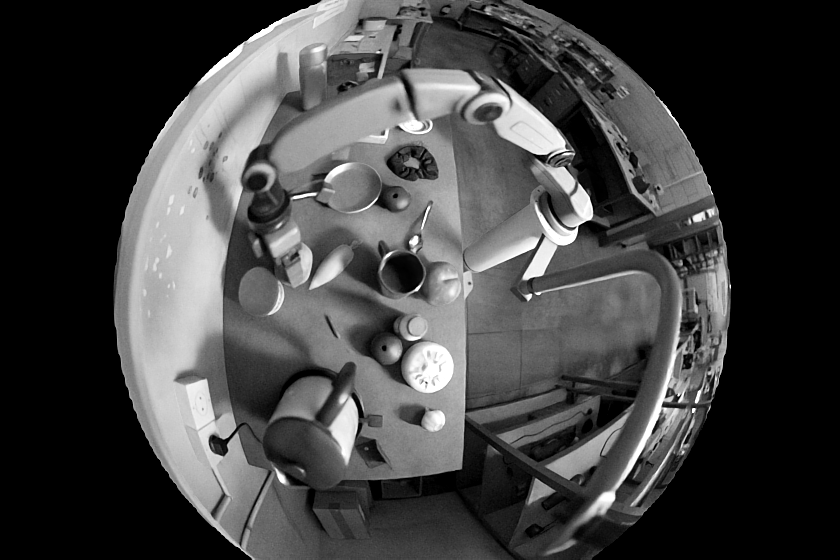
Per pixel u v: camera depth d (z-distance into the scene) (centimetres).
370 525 80.2
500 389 152.0
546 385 161.7
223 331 40.4
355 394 44.7
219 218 35.9
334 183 49.3
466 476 126.7
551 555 37.1
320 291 47.3
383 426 47.3
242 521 18.4
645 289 223.6
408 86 17.5
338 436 27.1
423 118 22.4
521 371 157.0
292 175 47.7
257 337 42.8
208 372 31.7
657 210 112.2
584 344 175.9
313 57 28.0
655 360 12.1
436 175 55.1
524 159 45.8
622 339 195.2
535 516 58.2
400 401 48.8
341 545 60.7
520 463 68.9
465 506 103.3
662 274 15.8
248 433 38.7
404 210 53.3
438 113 22.0
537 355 161.5
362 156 52.3
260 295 38.4
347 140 21.6
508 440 97.6
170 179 14.6
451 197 56.5
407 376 46.0
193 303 28.6
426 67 174.1
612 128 116.0
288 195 28.4
